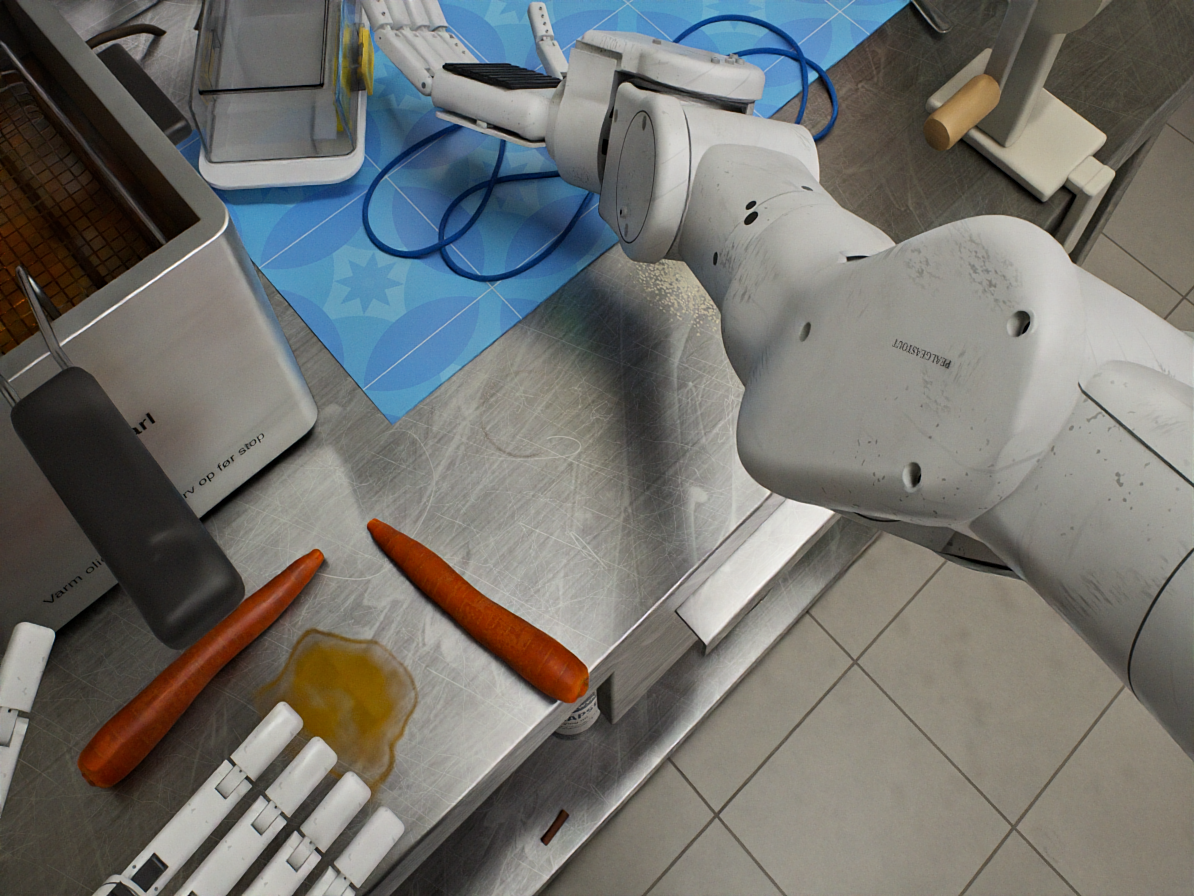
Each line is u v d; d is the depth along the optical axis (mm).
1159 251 1911
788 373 386
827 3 883
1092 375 301
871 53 863
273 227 775
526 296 753
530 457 701
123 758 592
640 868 1449
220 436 626
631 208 579
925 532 438
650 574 667
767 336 434
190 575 395
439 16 758
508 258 767
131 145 570
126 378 542
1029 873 1453
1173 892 1445
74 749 615
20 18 623
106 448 417
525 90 677
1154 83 853
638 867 1449
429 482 692
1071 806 1492
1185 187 1976
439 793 608
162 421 581
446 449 702
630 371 730
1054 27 703
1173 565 259
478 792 625
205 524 677
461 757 617
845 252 432
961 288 320
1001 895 1441
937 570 1642
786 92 840
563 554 672
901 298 342
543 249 770
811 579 1418
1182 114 2054
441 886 1247
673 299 756
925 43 868
